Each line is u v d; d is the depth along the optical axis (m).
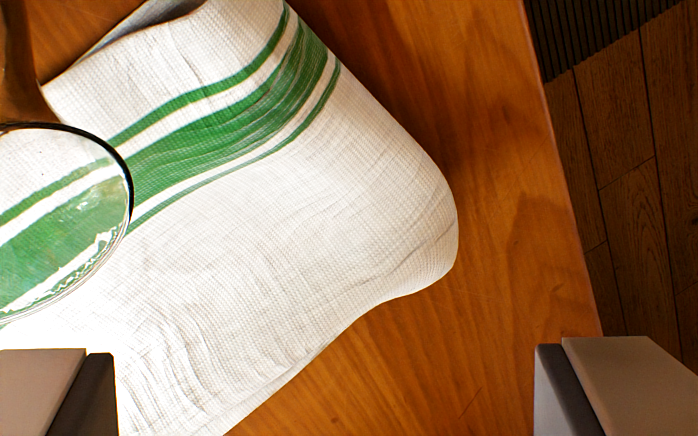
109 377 0.097
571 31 1.858
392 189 0.485
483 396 0.679
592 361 0.094
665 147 2.214
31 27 0.377
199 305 0.495
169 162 0.425
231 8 0.386
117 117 0.405
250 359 0.492
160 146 0.419
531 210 0.574
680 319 2.729
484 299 0.609
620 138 2.129
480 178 0.538
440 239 0.495
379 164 0.474
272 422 0.597
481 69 0.488
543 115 0.528
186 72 0.402
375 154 0.470
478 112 0.506
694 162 2.296
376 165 0.474
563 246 0.609
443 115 0.497
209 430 0.522
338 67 0.436
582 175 2.153
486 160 0.531
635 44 1.964
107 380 0.096
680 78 2.087
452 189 0.534
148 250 0.461
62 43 0.386
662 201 2.341
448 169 0.523
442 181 0.492
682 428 0.082
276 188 0.467
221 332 0.499
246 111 0.414
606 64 1.965
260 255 0.492
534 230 0.587
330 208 0.484
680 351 2.848
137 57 0.395
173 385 0.499
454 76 0.483
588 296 0.656
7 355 0.098
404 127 0.491
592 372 0.092
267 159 0.443
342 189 0.476
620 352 0.096
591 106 2.025
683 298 2.665
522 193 0.561
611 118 2.075
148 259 0.464
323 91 0.433
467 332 0.624
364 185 0.478
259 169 0.450
